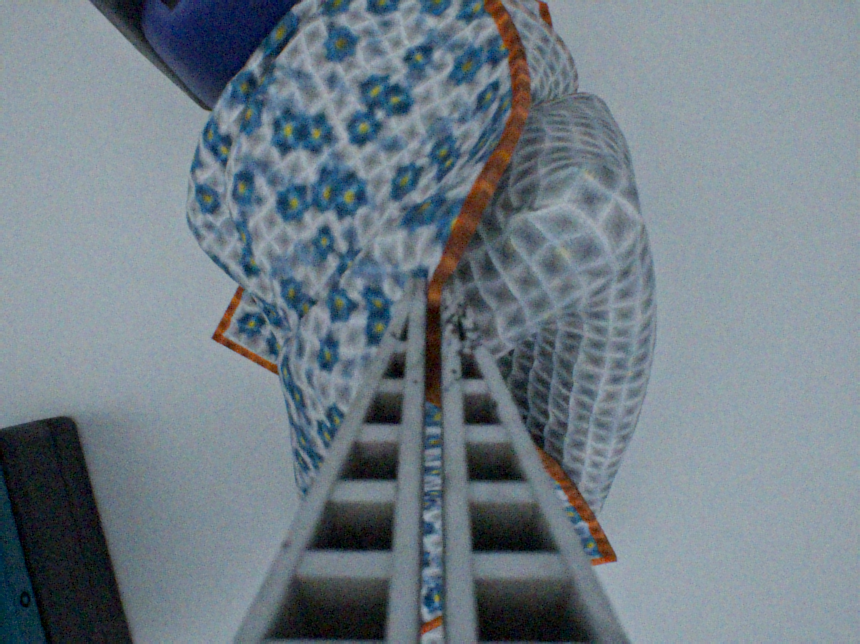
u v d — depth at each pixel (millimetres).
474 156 154
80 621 239
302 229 198
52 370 273
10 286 274
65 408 273
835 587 274
